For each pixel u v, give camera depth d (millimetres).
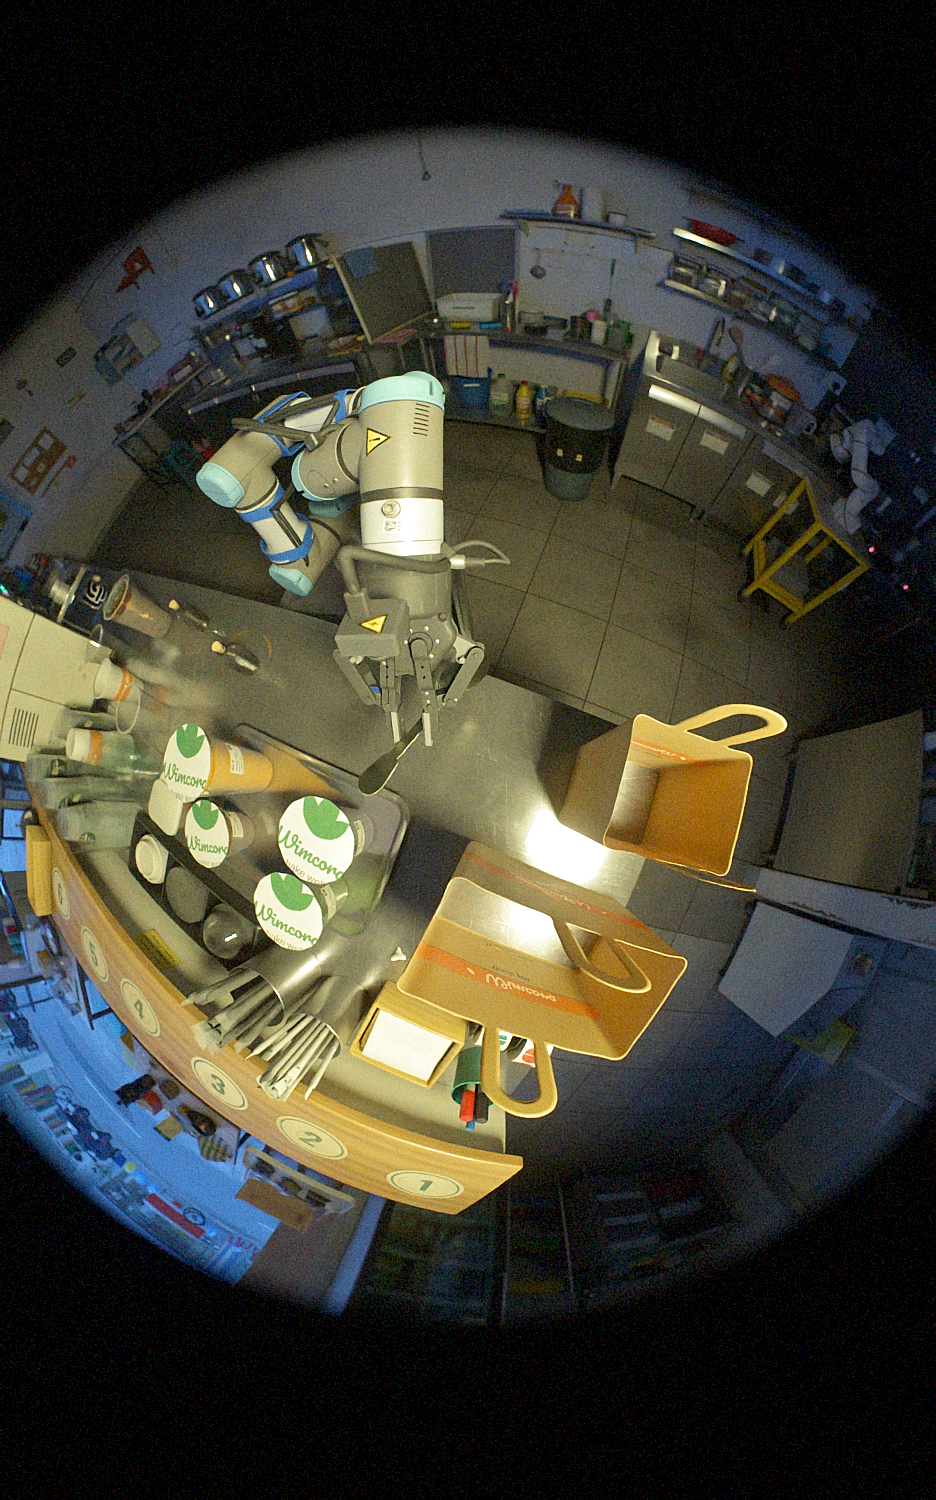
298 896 330
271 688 516
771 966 764
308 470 224
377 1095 303
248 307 711
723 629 1378
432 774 468
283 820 347
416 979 262
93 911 288
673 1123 840
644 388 873
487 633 1463
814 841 829
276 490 349
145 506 2155
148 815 492
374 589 225
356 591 166
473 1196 165
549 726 467
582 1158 846
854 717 1204
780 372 577
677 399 835
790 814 1028
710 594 1417
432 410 169
